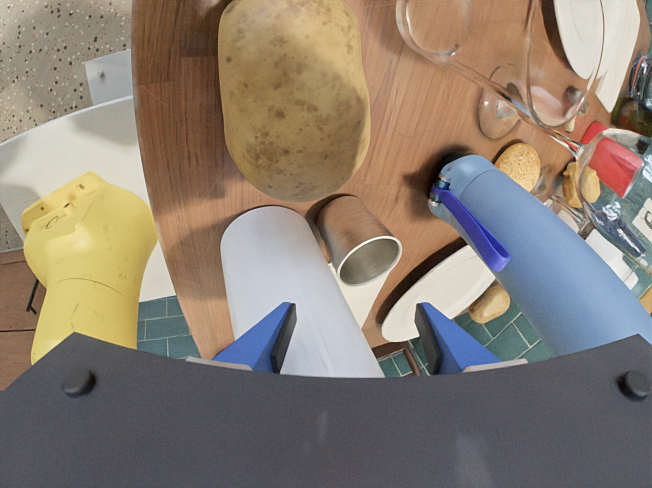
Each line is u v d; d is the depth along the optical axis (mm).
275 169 93
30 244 201
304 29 63
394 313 348
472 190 182
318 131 82
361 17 116
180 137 131
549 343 128
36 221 232
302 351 112
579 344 104
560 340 117
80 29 390
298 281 140
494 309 486
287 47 64
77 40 407
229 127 92
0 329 398
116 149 245
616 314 89
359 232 171
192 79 112
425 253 310
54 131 191
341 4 67
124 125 232
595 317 98
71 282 179
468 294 447
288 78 71
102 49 468
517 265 148
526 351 625
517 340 656
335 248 179
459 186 191
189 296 219
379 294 337
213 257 200
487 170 182
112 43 472
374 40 128
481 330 790
